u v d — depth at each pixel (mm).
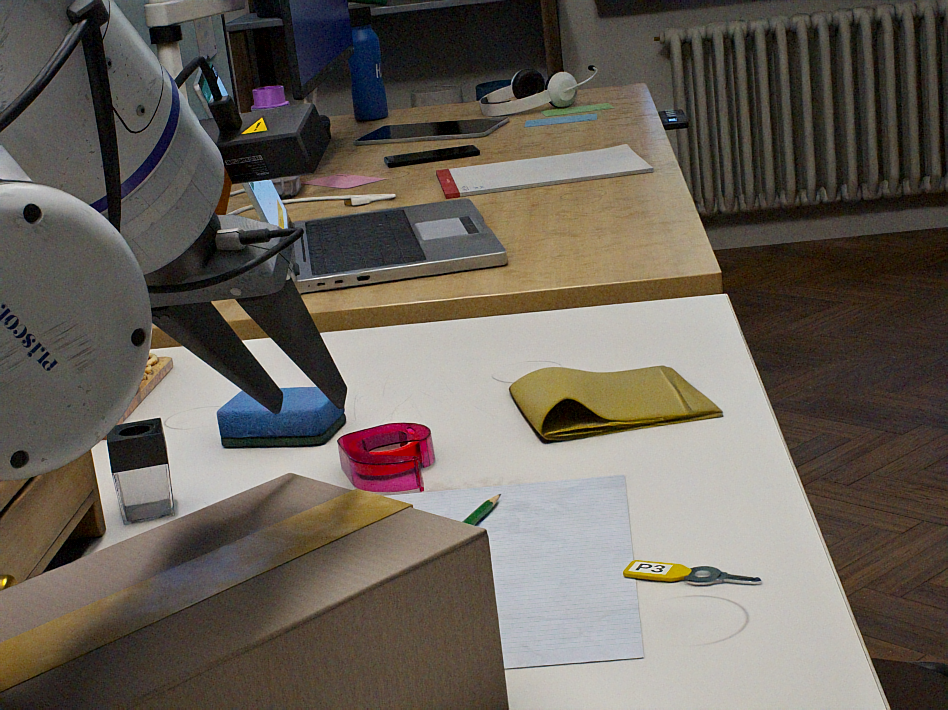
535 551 1111
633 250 1890
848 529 2902
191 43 2999
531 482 1240
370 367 1587
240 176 864
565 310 1709
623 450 1284
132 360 558
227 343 915
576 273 1814
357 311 1779
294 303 876
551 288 1763
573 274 1812
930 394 3539
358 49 3159
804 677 904
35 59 673
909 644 2470
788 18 4750
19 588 863
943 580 2665
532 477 1250
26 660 777
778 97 4824
